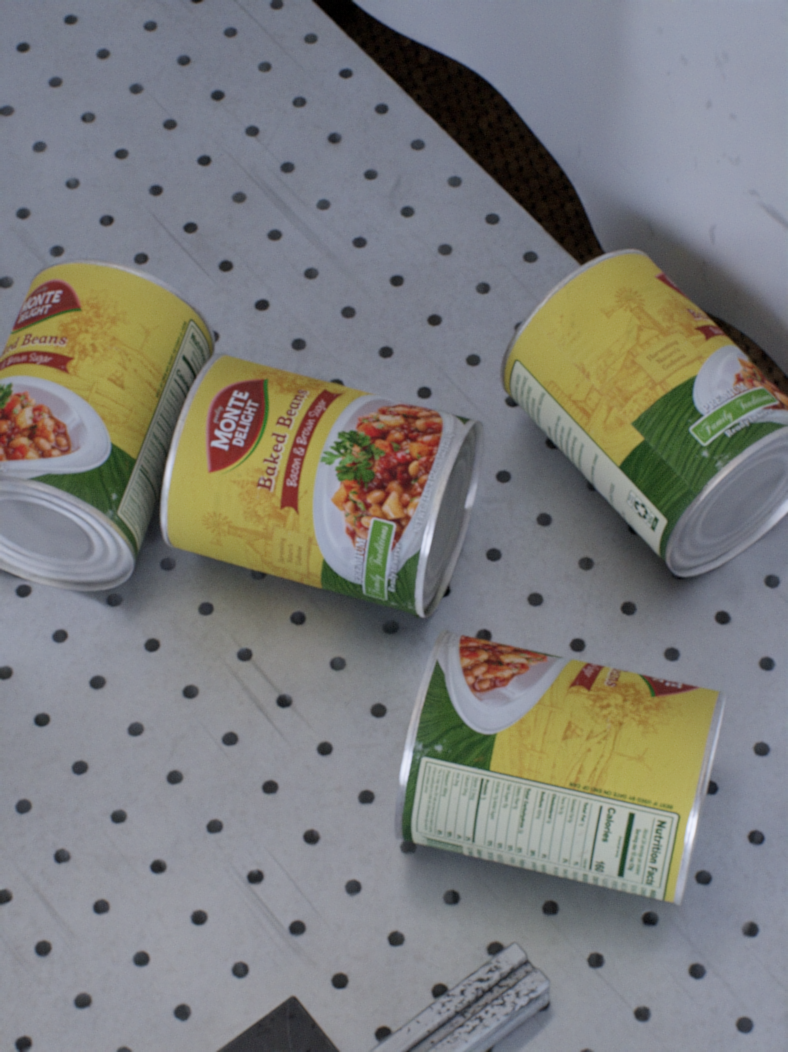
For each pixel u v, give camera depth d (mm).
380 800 957
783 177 960
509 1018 897
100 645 992
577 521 1015
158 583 1005
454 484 972
